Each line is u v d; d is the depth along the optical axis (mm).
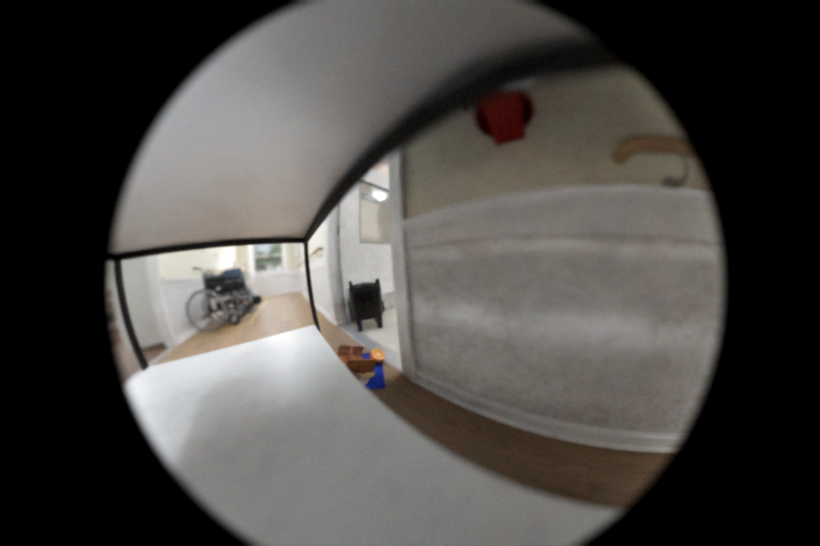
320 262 1548
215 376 232
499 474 191
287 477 88
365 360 681
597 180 149
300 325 1394
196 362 230
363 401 337
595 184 156
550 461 167
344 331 1305
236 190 178
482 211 351
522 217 290
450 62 57
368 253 1665
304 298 3015
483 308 410
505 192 312
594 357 199
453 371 513
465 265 430
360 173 266
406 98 112
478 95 88
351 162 245
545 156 214
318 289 1843
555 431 239
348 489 105
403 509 82
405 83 88
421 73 74
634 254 124
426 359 602
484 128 250
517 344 349
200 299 922
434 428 400
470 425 391
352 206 1422
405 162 513
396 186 547
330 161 224
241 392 234
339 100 97
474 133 311
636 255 120
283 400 275
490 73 57
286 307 2179
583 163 158
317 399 316
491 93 80
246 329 1103
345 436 219
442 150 397
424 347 598
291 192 291
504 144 270
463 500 90
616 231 144
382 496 102
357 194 1446
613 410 129
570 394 233
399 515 72
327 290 1413
